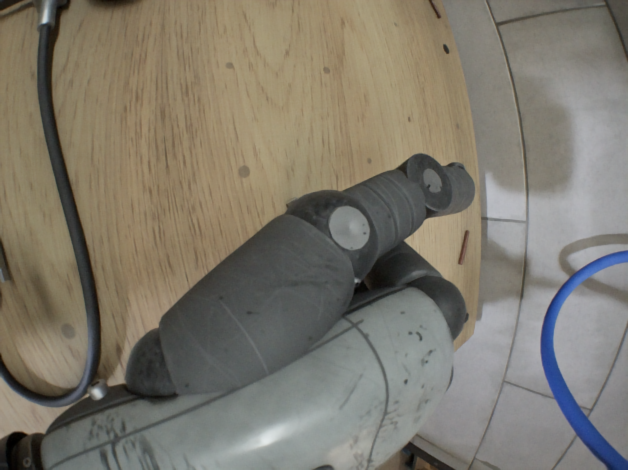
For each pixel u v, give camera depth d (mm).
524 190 329
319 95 202
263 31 171
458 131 311
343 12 206
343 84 212
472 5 294
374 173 237
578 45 184
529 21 231
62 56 101
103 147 129
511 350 375
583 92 207
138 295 148
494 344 404
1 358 88
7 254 97
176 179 155
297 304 57
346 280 68
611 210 212
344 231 73
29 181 103
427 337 61
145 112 140
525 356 350
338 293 64
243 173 178
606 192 215
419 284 78
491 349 410
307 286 60
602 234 229
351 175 224
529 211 328
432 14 281
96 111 122
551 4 186
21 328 101
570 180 262
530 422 326
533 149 301
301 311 57
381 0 230
